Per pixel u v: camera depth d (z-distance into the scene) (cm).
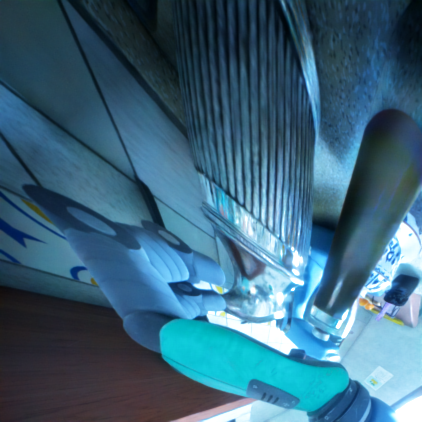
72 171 27.6
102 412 20.2
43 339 25.2
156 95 28.3
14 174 26.6
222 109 12.8
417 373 133.0
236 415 33.3
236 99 12.6
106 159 28.1
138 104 27.8
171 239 10.5
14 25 24.2
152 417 21.2
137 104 27.8
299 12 12.7
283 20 12.6
